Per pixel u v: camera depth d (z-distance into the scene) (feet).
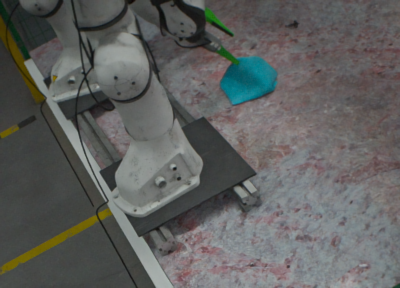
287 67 6.631
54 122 12.467
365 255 4.910
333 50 6.575
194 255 5.472
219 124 6.402
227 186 5.599
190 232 5.644
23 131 12.637
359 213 5.172
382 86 6.000
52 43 8.605
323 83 6.294
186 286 5.301
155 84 5.200
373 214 5.119
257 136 6.117
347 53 6.473
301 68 6.549
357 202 5.246
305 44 6.788
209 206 5.759
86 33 5.122
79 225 10.417
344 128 5.814
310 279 4.947
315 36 6.825
